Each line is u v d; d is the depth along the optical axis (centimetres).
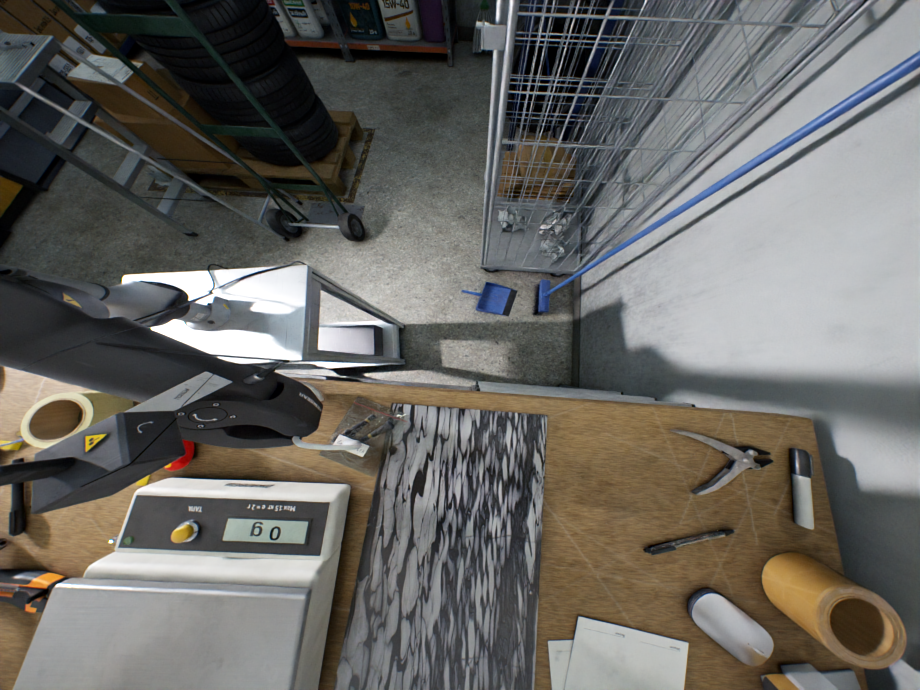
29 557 29.9
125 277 53.6
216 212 148.2
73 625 22.1
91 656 21.6
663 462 32.3
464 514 30.6
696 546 30.0
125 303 37.4
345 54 176.7
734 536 30.2
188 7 79.6
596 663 27.1
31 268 139.1
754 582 29.1
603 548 29.9
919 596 25.9
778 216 43.0
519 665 27.0
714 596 27.8
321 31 169.2
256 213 148.0
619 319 88.0
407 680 26.7
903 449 27.9
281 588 23.4
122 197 151.2
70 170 156.6
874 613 25.3
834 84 37.8
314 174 106.6
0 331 12.6
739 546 30.0
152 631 22.0
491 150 58.0
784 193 42.5
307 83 115.3
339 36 167.0
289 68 105.3
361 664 27.1
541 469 31.9
